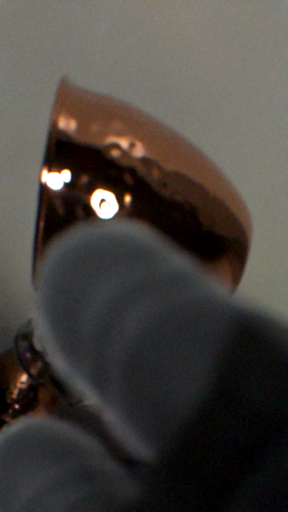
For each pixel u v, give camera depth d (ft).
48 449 0.171
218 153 0.605
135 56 0.508
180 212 0.490
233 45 0.479
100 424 2.067
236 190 0.561
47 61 0.534
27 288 1.049
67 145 0.436
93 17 0.480
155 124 0.485
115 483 0.173
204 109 0.551
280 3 0.436
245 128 0.564
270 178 0.627
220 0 0.443
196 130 0.579
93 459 0.178
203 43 0.482
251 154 0.597
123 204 0.464
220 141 0.588
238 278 0.588
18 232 0.853
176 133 0.504
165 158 0.475
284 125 0.550
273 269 0.814
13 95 0.584
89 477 0.168
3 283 1.048
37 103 0.588
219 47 0.483
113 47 0.504
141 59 0.510
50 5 0.476
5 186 0.743
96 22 0.484
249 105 0.535
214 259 0.540
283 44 0.469
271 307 0.932
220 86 0.521
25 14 0.490
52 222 0.465
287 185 0.633
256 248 0.769
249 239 0.574
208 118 0.561
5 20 0.499
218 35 0.473
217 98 0.535
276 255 0.776
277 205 0.670
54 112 0.426
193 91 0.533
